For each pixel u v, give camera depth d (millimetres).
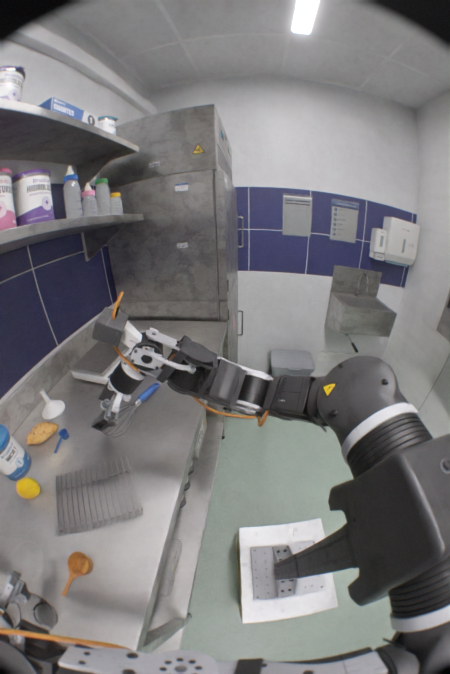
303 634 443
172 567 622
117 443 512
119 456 479
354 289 1570
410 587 62
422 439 141
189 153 699
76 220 470
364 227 1300
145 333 377
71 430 535
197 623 540
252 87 820
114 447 501
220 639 465
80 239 795
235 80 793
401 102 581
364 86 591
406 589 64
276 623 522
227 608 615
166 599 550
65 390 682
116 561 269
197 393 396
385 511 116
